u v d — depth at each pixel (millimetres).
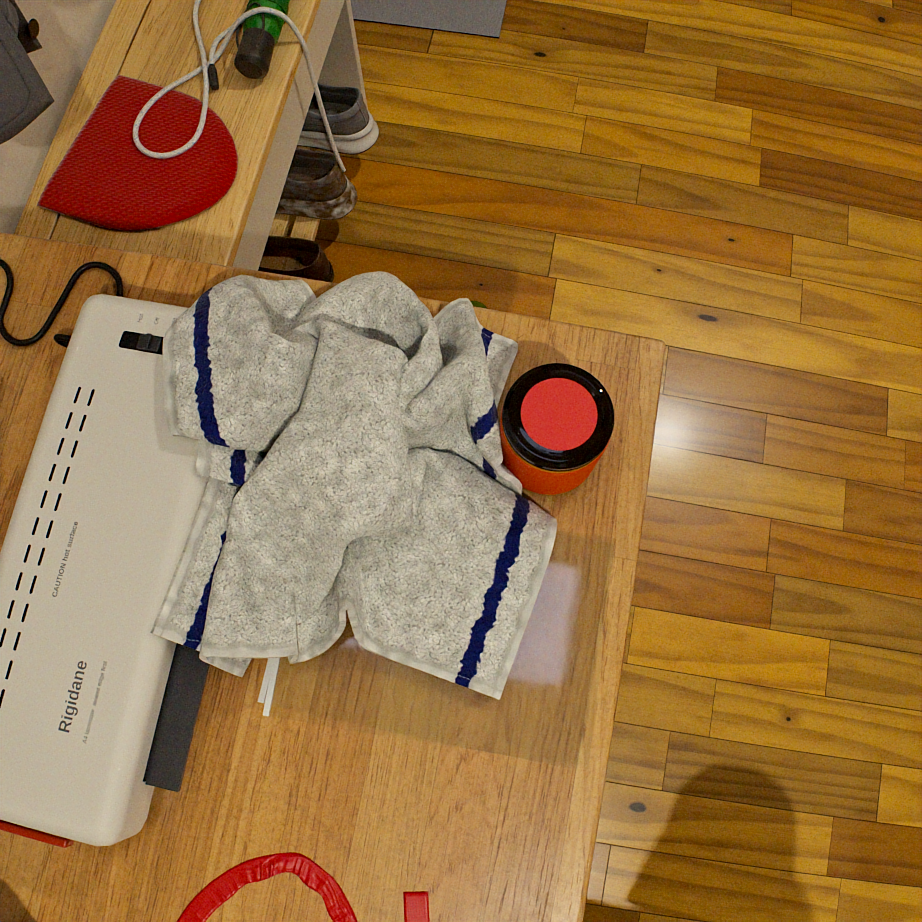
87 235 949
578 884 501
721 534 1317
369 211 1472
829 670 1258
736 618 1280
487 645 531
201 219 956
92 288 611
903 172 1515
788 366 1399
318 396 507
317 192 1318
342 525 491
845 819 1196
